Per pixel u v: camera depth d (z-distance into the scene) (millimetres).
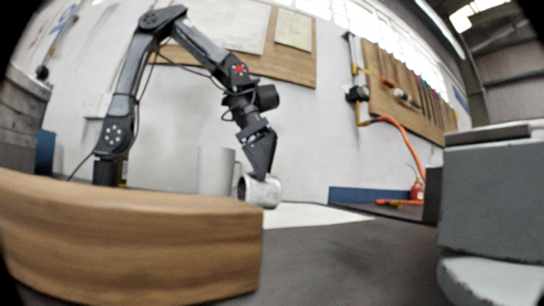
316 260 140
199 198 96
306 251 161
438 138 951
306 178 635
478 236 62
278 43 600
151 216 56
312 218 321
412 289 79
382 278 101
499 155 53
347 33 695
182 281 62
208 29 504
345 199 681
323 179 657
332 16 796
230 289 77
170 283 58
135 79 252
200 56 340
